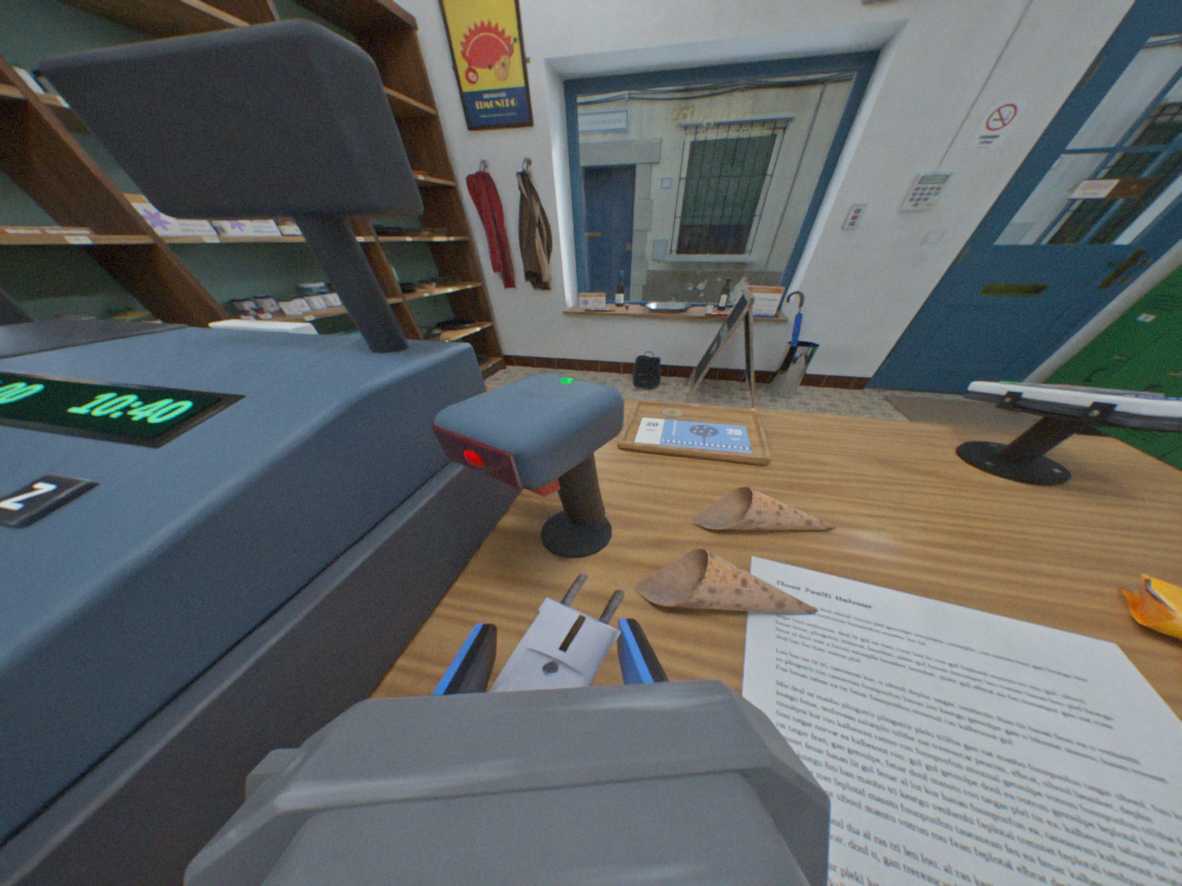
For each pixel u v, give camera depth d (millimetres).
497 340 2841
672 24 1519
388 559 176
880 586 241
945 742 166
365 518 169
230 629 121
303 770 63
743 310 1803
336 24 1586
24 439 139
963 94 1496
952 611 224
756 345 2527
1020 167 1641
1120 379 1827
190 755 109
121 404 151
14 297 973
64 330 251
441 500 209
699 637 211
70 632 87
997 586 240
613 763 66
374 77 123
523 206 2073
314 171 132
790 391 2444
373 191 134
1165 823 143
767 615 222
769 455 362
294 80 113
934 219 1815
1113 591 236
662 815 58
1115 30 1331
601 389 169
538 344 2915
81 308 1083
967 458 370
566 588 240
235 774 123
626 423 426
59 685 87
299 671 140
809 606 221
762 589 217
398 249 2146
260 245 1484
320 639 146
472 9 1601
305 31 104
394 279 1780
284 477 129
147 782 100
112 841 95
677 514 304
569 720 76
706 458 375
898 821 143
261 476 122
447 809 58
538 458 135
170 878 110
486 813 58
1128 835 140
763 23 1467
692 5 1470
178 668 109
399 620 193
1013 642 206
